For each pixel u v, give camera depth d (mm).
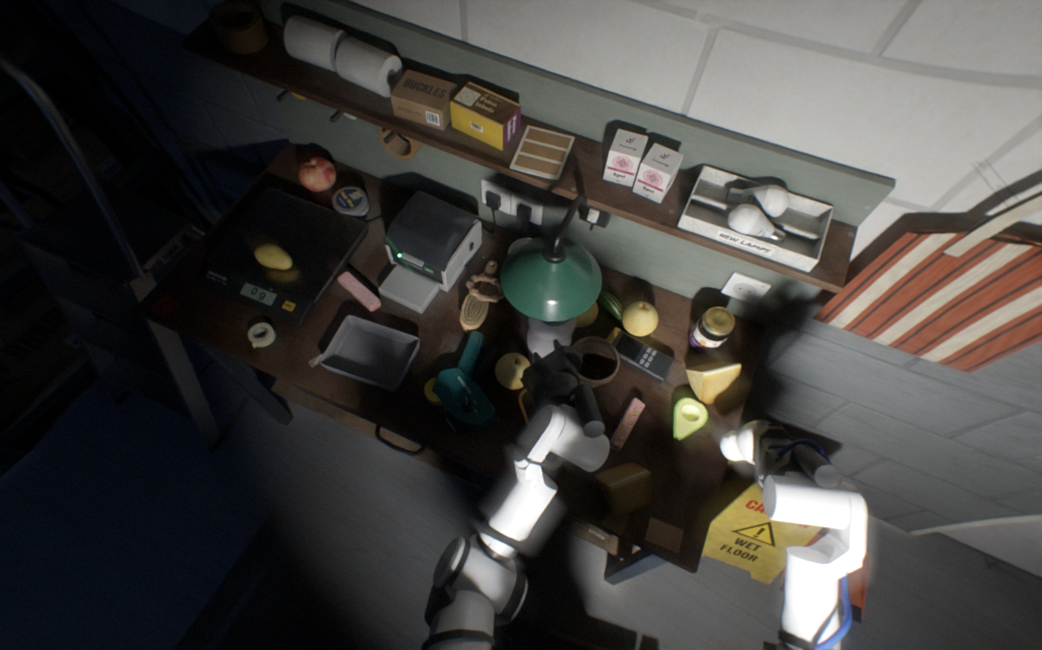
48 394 2111
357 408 1306
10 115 1782
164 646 1876
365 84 1180
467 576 861
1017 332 1095
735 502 1725
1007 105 872
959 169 959
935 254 1022
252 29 1226
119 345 1919
